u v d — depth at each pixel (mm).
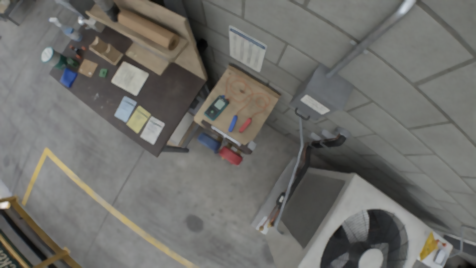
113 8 715
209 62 1370
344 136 1067
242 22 728
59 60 1167
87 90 1238
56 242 1963
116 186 2028
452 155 584
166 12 645
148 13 722
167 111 1223
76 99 2114
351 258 954
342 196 932
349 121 937
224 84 1196
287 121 1581
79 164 2048
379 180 1445
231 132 1171
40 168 2042
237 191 2026
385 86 564
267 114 1180
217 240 1982
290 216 1392
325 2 438
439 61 357
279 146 2063
